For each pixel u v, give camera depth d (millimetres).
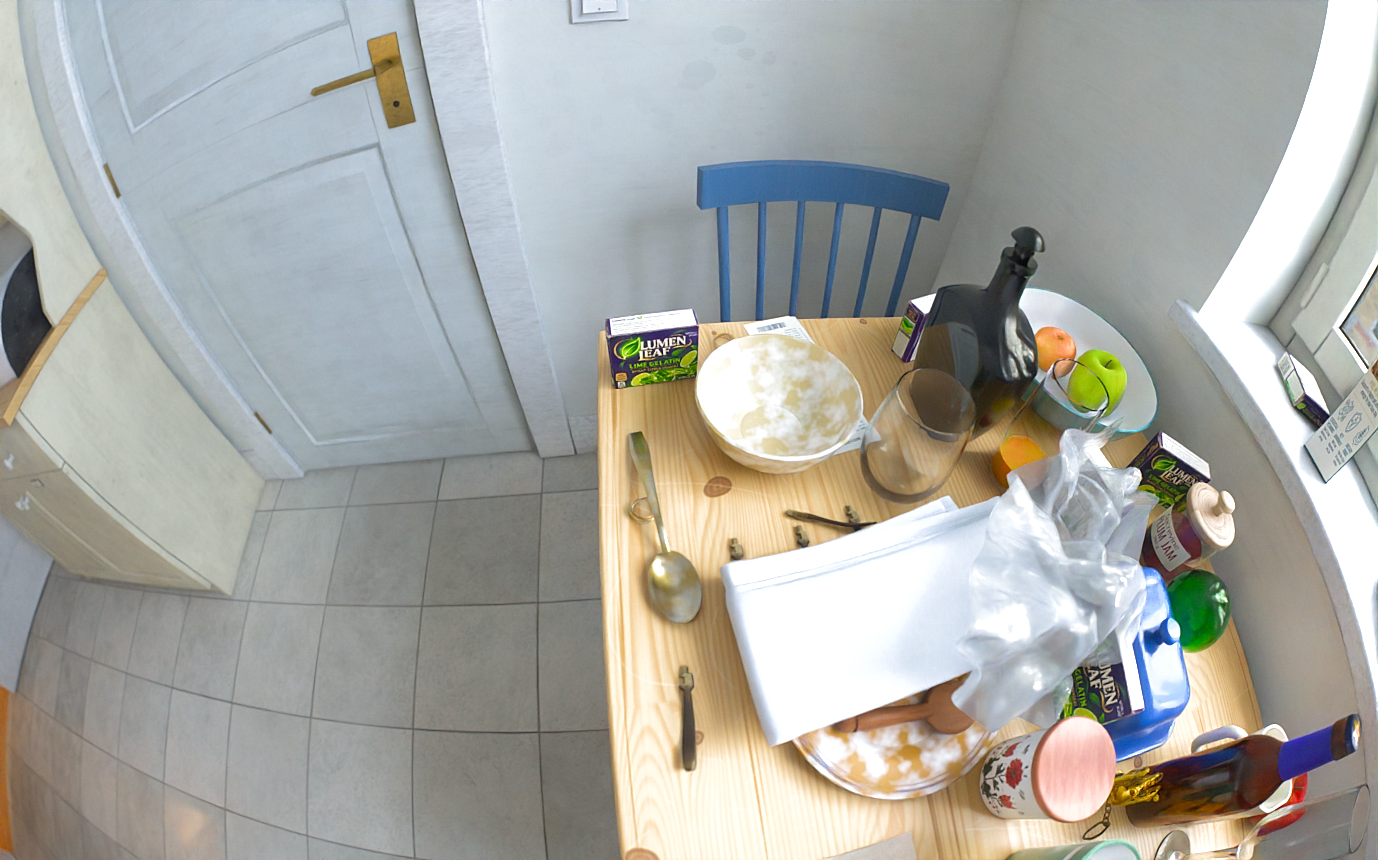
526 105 663
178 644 908
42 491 518
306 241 754
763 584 344
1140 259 491
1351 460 281
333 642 1003
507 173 734
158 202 558
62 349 476
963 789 288
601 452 467
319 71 520
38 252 354
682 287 1000
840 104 716
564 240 877
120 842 451
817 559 354
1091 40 437
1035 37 543
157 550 770
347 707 913
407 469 1321
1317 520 240
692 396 511
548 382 1134
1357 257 223
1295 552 278
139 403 743
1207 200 354
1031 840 255
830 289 799
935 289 1049
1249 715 269
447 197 764
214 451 1035
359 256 813
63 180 376
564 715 961
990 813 274
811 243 945
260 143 573
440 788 836
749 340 476
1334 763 140
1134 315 522
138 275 632
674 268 961
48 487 505
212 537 991
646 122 719
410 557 1161
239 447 1159
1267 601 311
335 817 748
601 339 561
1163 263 453
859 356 555
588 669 1025
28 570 759
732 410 483
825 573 334
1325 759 88
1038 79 577
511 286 914
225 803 685
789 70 666
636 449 461
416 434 1247
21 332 355
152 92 391
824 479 454
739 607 337
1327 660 202
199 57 398
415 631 1046
